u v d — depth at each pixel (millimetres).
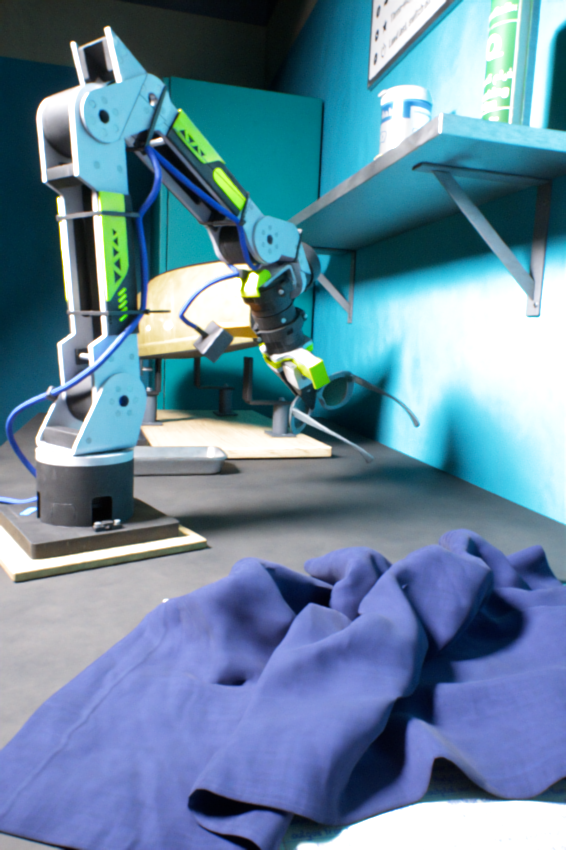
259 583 405
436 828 281
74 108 558
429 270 1183
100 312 611
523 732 335
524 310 897
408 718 338
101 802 281
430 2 1164
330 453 1155
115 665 402
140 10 2523
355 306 1569
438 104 1156
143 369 2186
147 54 2552
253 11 2632
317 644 360
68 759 311
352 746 298
